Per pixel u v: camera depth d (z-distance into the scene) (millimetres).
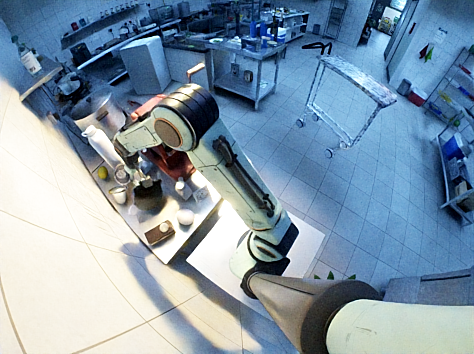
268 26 3273
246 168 236
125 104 1153
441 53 1697
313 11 4270
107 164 856
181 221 646
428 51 1883
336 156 1844
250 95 2108
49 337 63
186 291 500
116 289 223
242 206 256
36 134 390
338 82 2781
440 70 1917
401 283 851
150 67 2115
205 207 729
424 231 1278
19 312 56
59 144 620
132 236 614
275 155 1854
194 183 789
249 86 2225
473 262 916
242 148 1907
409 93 2786
